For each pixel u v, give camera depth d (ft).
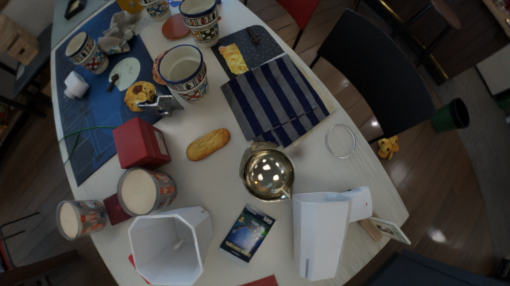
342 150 1.196
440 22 2.882
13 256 2.727
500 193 3.113
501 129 3.750
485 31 1.768
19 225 3.053
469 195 3.245
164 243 0.890
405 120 1.407
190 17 1.023
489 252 2.603
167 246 0.906
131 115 1.254
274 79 1.258
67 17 1.558
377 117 1.717
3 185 3.321
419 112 1.243
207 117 1.250
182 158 1.189
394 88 1.409
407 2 3.438
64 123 1.250
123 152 0.868
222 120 1.245
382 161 3.572
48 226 3.153
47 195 3.355
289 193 0.938
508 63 2.606
